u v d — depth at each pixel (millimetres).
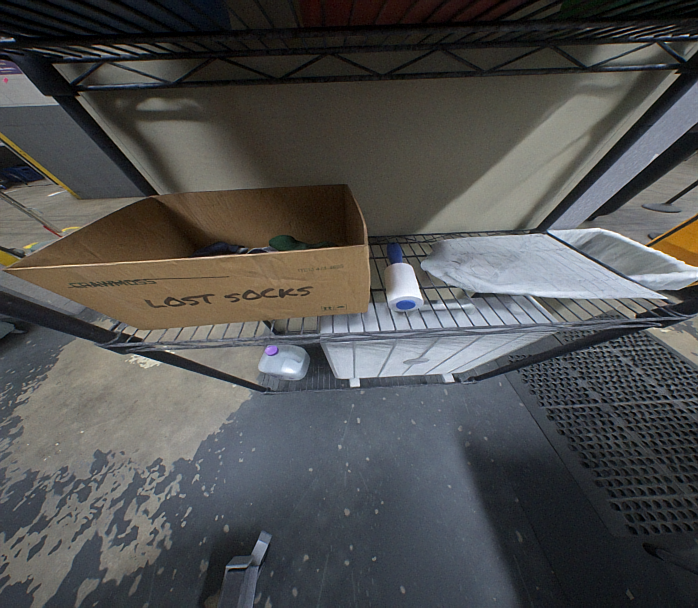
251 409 866
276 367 722
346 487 679
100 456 760
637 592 519
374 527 612
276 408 866
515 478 683
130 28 183
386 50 259
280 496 667
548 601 513
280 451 756
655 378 908
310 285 245
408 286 301
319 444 768
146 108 307
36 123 2411
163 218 376
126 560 580
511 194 455
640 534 583
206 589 541
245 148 356
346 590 533
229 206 385
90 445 787
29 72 245
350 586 538
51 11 150
